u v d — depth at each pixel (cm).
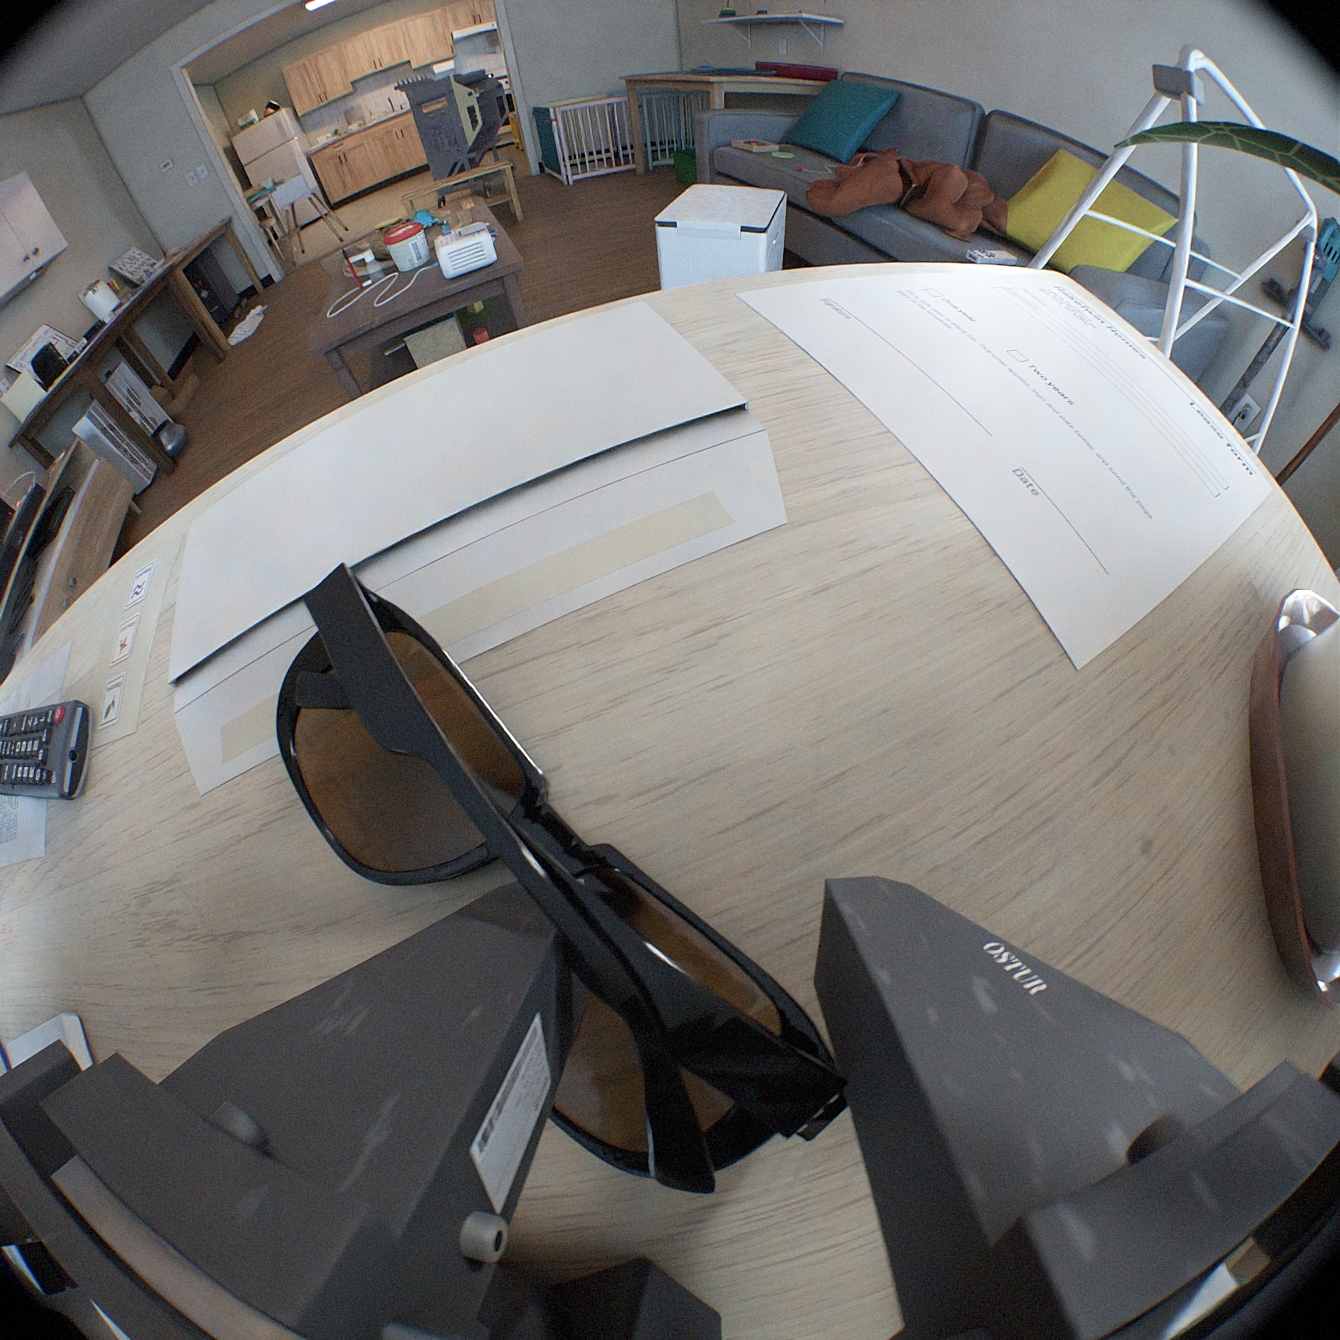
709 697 12.3
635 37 173.9
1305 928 6.2
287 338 182.6
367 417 17.9
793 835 10.9
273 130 219.1
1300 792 7.5
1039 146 68.1
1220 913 8.0
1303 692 8.3
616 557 14.1
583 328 18.9
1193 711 10.7
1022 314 19.8
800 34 116.2
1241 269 46.3
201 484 138.6
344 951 10.2
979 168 93.5
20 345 67.7
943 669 12.1
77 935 9.7
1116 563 13.0
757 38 137.1
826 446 15.5
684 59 195.0
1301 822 7.2
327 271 170.8
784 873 10.6
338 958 10.1
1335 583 11.7
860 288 20.3
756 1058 6.0
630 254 169.2
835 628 12.8
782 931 10.0
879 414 16.0
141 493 148.2
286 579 14.7
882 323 18.7
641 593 13.7
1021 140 71.4
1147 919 8.6
